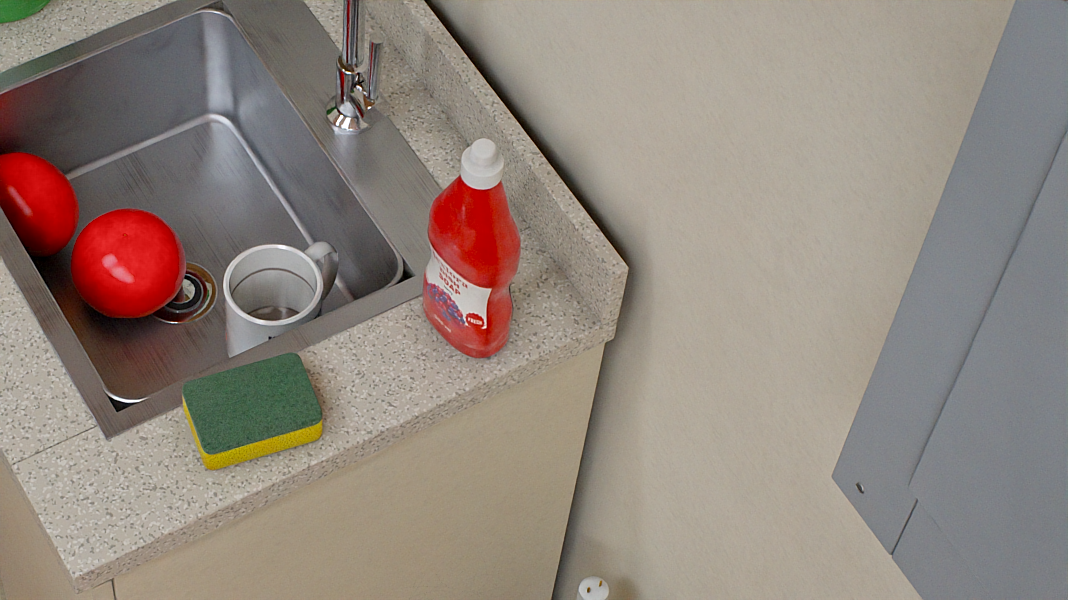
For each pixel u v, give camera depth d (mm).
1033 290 1083
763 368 1623
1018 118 1044
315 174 1908
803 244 1490
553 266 1800
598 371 1856
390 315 1775
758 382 1640
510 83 1823
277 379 1706
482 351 1740
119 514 1681
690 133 1572
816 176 1436
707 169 1572
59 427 1722
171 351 1929
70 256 1983
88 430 1721
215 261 1979
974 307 1151
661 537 1939
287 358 1716
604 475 2001
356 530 1860
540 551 2101
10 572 2253
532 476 1955
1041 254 1064
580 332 1766
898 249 1381
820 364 1540
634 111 1638
